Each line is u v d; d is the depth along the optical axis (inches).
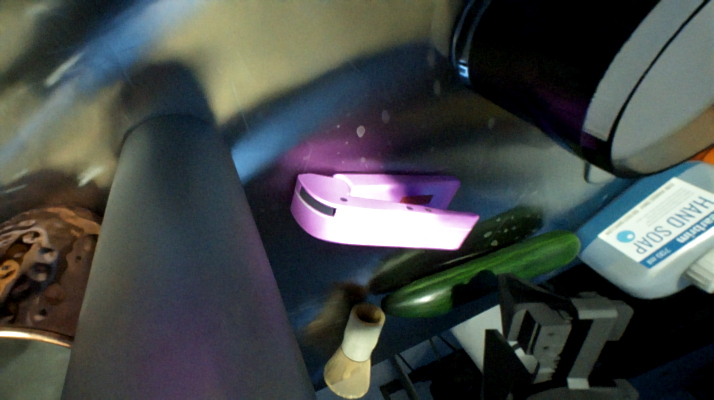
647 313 72.57
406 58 6.93
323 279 11.25
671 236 10.01
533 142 9.17
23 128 6.34
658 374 42.04
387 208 7.28
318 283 11.34
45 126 6.40
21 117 6.20
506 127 8.64
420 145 8.47
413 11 6.34
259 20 5.97
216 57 6.24
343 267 11.05
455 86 7.57
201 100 6.71
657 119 4.79
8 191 7.10
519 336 7.48
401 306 11.68
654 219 10.47
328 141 7.88
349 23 6.28
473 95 7.81
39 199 7.37
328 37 6.38
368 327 11.59
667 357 38.58
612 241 11.26
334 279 11.38
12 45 5.44
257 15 5.91
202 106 6.79
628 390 6.47
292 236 9.66
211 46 6.10
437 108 7.86
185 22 5.76
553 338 6.71
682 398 57.29
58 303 5.00
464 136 8.56
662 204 10.40
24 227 5.90
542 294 8.41
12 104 6.03
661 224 10.29
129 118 6.65
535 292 8.67
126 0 5.38
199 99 6.69
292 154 7.93
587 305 6.09
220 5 5.70
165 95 6.50
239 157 7.71
